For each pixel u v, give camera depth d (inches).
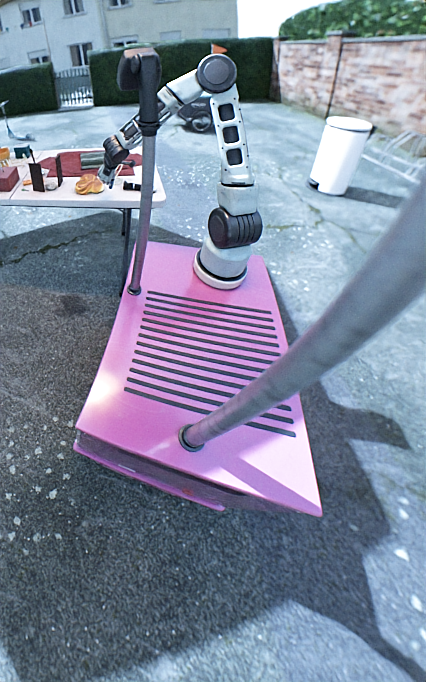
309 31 110.84
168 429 13.61
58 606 10.42
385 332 18.76
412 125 46.14
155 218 73.47
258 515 11.82
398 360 14.97
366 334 3.18
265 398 6.30
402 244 2.48
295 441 8.57
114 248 67.28
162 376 17.84
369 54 61.63
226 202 21.95
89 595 10.82
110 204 40.87
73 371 39.79
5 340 49.77
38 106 281.21
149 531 14.90
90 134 167.49
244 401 7.43
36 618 9.72
